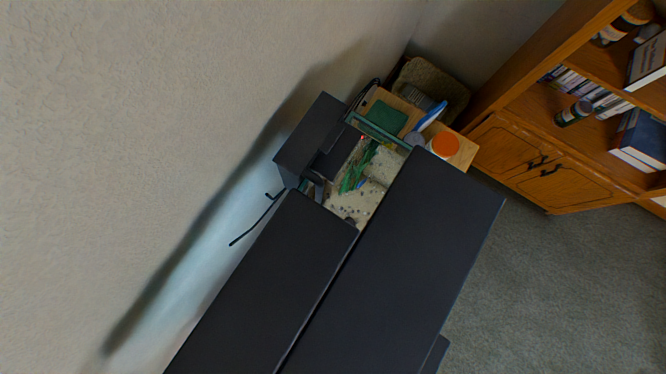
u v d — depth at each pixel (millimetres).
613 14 739
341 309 458
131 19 207
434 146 853
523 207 1677
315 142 496
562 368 1497
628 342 1544
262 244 446
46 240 249
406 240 487
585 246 1646
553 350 1514
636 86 875
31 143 195
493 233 1634
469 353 1489
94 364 460
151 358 714
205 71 306
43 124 195
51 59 178
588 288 1595
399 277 473
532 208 1679
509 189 1696
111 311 414
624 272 1626
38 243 244
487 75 1565
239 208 662
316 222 457
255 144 535
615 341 1541
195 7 250
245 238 873
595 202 1314
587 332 1544
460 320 1522
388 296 466
